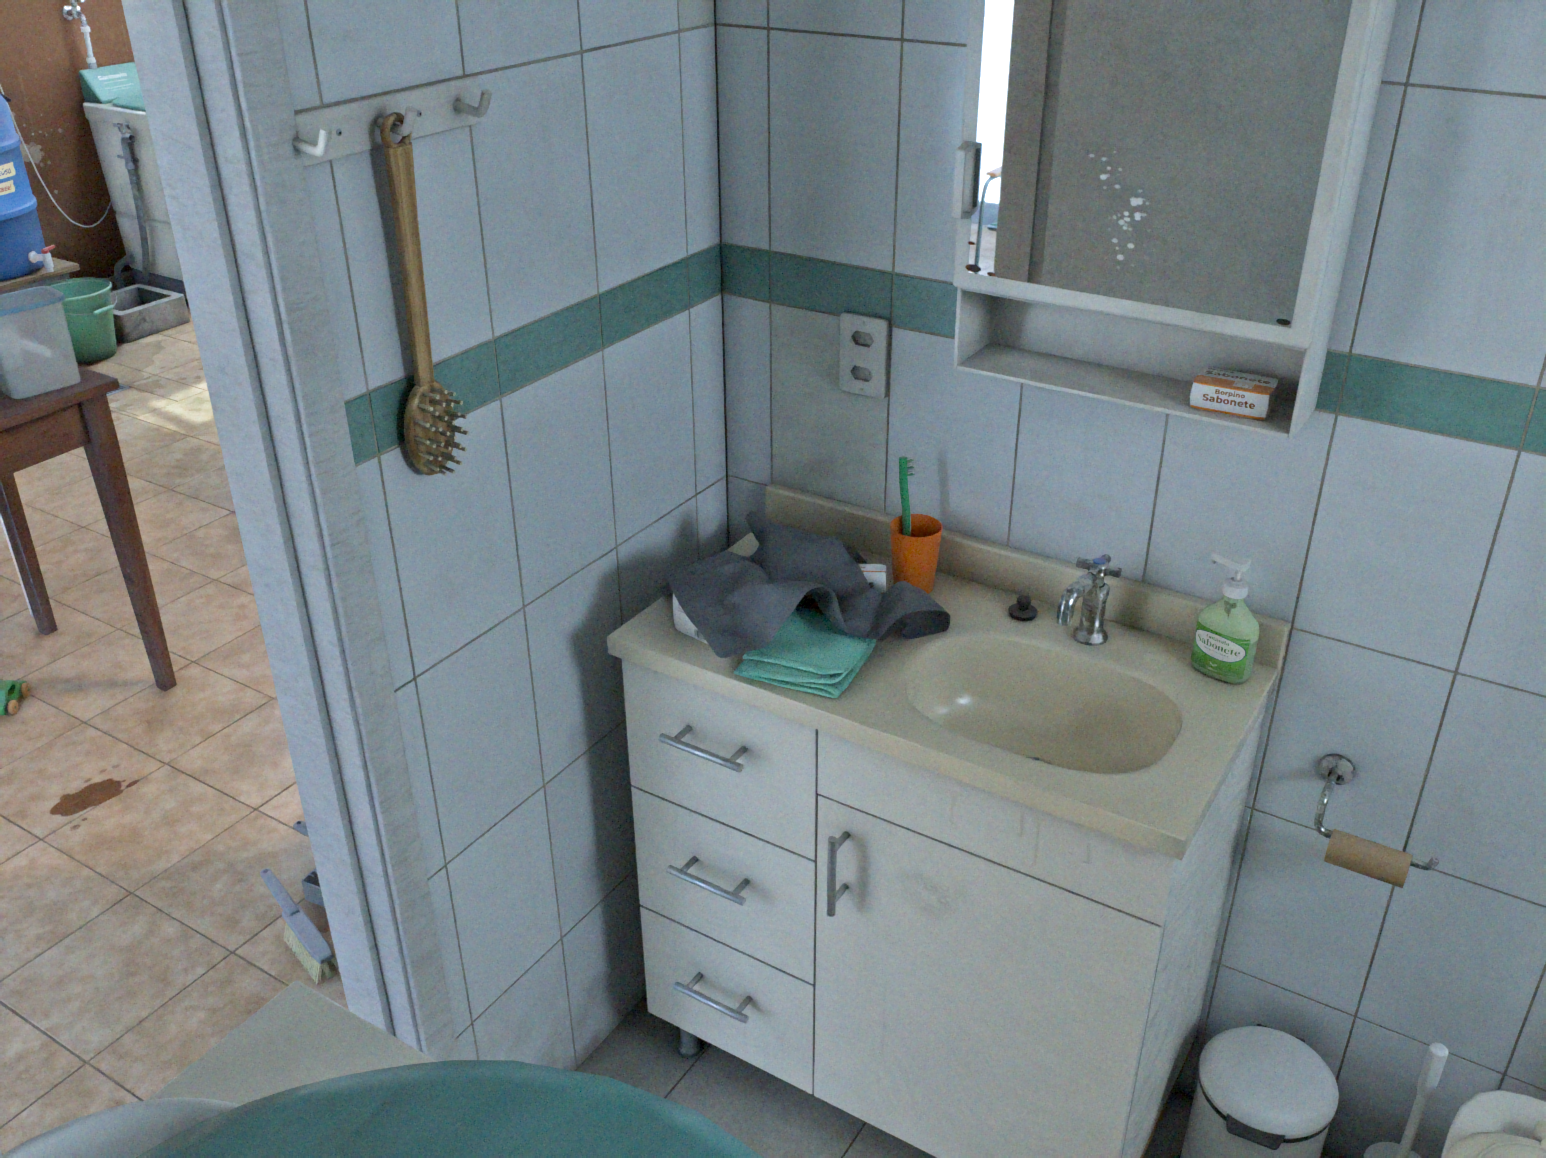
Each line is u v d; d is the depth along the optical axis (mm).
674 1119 159
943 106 1712
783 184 1886
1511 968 1799
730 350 2058
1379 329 1547
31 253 5090
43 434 2808
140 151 5428
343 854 1723
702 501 2127
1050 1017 1723
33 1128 2157
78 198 5688
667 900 2052
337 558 1495
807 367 1996
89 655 3371
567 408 1781
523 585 1799
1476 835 1745
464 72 1478
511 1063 167
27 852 2731
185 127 1284
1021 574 1923
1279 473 1682
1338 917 1909
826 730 1699
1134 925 1585
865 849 1773
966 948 1751
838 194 1846
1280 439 1663
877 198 1817
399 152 1384
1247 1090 1877
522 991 2053
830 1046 1991
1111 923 1602
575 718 1984
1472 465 1555
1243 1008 2069
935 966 1797
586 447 1837
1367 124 1433
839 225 1866
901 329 1883
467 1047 1967
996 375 1714
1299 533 1701
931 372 1887
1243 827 1930
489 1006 1990
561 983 2143
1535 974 1784
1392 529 1636
